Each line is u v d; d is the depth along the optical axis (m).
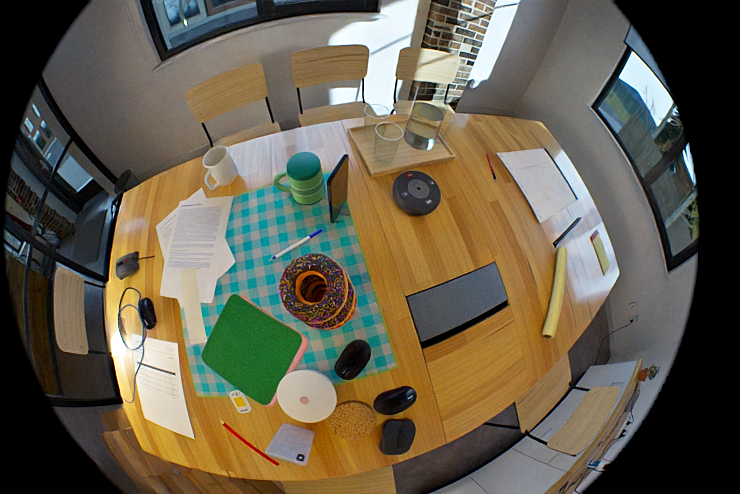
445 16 0.897
